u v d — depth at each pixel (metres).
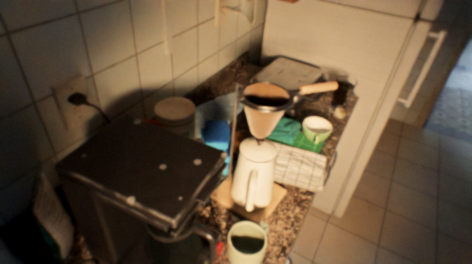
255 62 1.672
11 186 0.665
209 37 1.164
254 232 0.704
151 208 0.454
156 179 0.499
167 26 0.909
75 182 0.511
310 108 1.243
